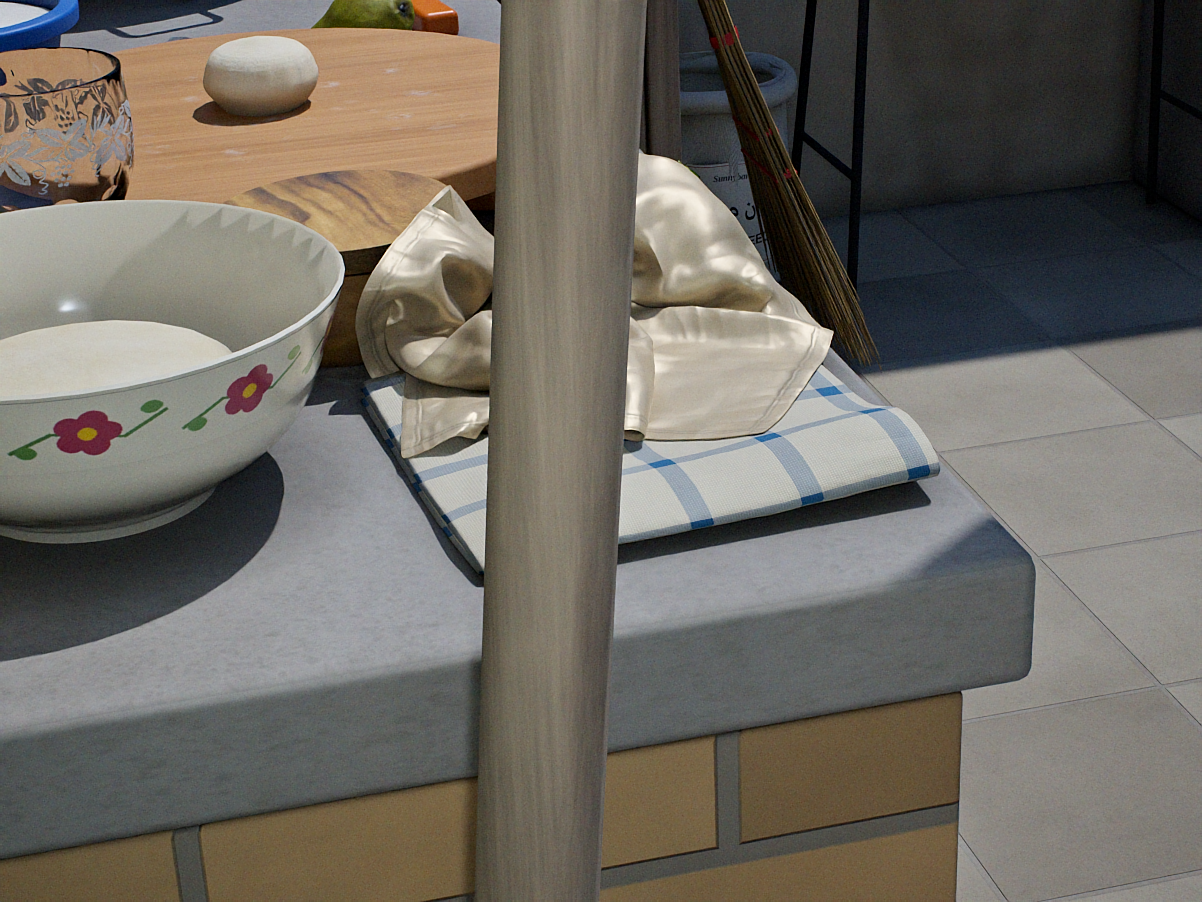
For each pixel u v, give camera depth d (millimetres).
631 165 624
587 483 665
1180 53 3551
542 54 602
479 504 957
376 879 905
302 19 1795
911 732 944
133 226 1084
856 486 956
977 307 3288
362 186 1175
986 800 2138
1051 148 3728
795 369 1066
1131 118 3743
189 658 873
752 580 912
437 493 980
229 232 1070
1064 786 2155
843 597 904
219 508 992
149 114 1366
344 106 1365
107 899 877
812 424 993
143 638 889
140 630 895
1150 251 3472
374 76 1424
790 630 902
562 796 716
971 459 2822
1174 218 3604
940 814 965
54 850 865
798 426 996
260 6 1841
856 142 3188
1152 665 2351
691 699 903
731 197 3266
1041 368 3075
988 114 3674
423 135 1304
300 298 1035
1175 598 2479
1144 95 3687
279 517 982
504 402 659
